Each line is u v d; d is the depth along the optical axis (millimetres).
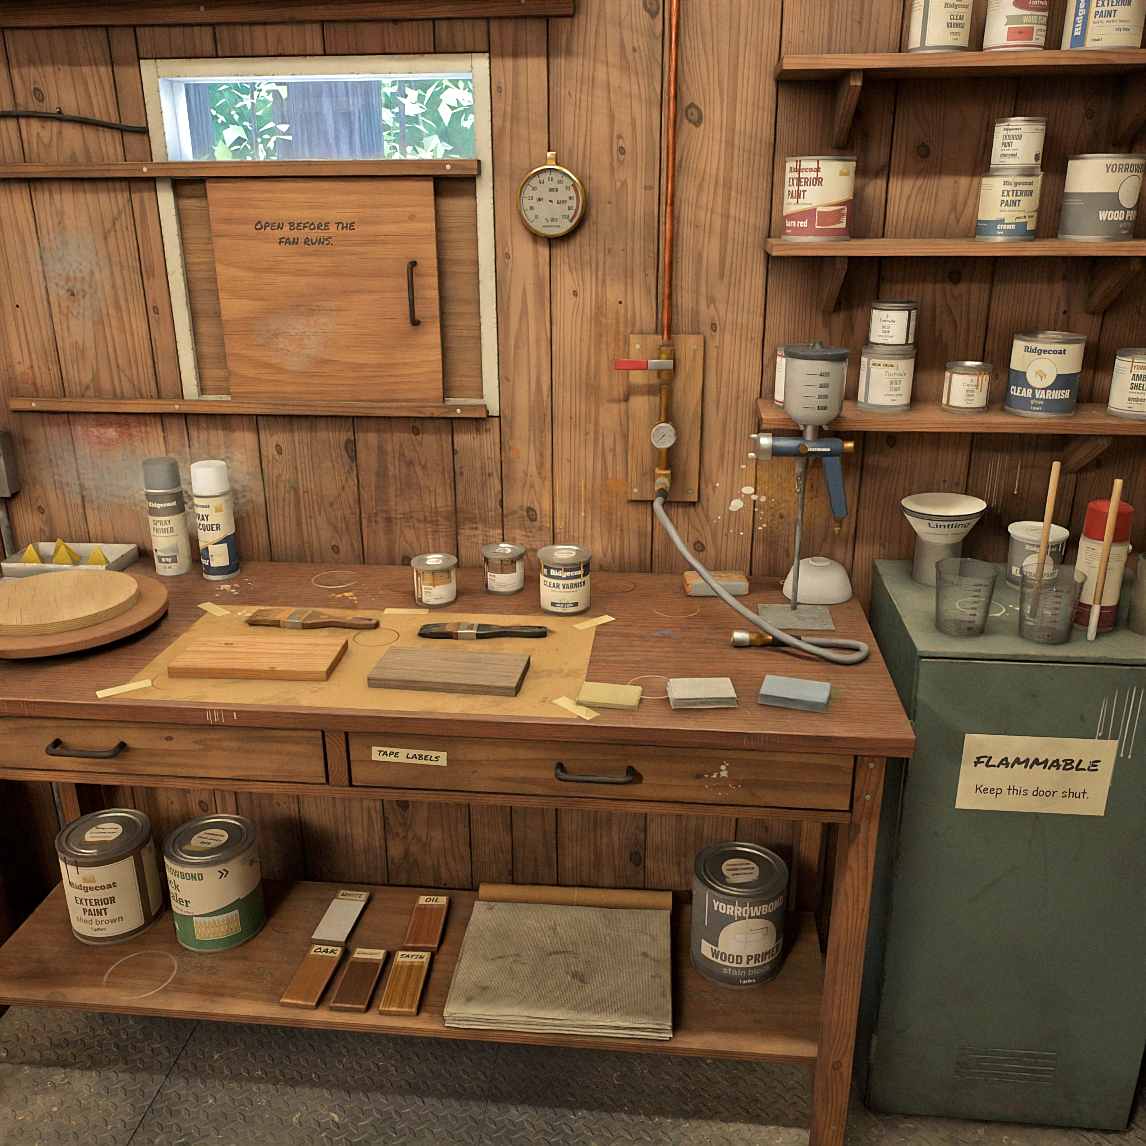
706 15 1673
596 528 1984
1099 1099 1800
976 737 1593
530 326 1868
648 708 1471
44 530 2105
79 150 1845
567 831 2220
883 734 1397
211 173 1806
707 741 1419
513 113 1751
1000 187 1589
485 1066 1975
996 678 1558
